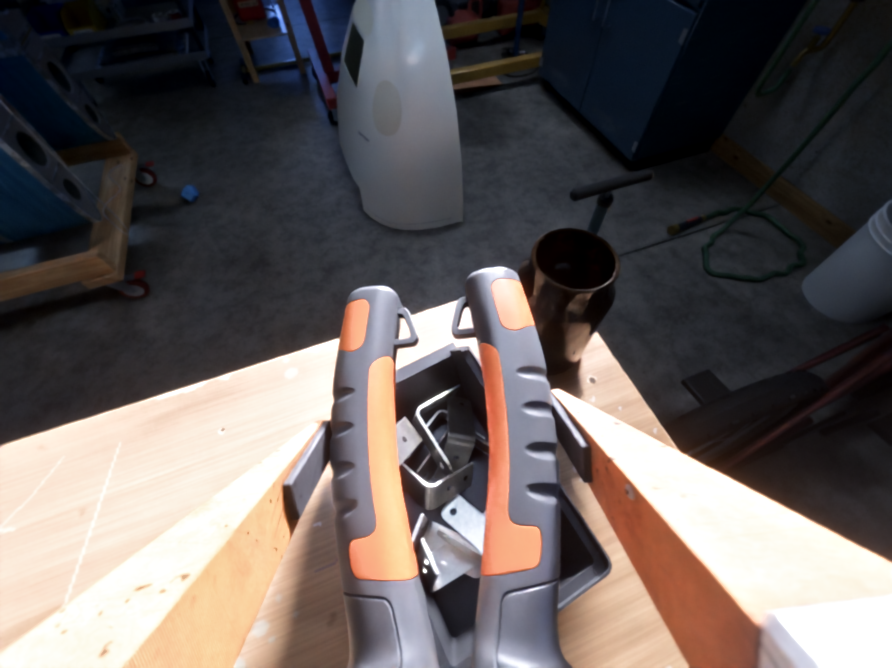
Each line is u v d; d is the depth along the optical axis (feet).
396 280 5.116
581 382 1.116
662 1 4.698
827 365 4.344
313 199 6.037
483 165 6.443
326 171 6.420
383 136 4.697
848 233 5.115
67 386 4.347
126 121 7.361
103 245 4.758
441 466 0.904
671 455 0.238
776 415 2.720
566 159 6.498
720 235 5.475
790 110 5.300
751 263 5.182
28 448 1.036
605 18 5.455
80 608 0.176
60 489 0.978
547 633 0.264
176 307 4.929
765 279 4.974
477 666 0.257
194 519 0.236
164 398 1.109
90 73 7.108
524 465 0.308
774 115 5.502
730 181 6.119
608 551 0.886
